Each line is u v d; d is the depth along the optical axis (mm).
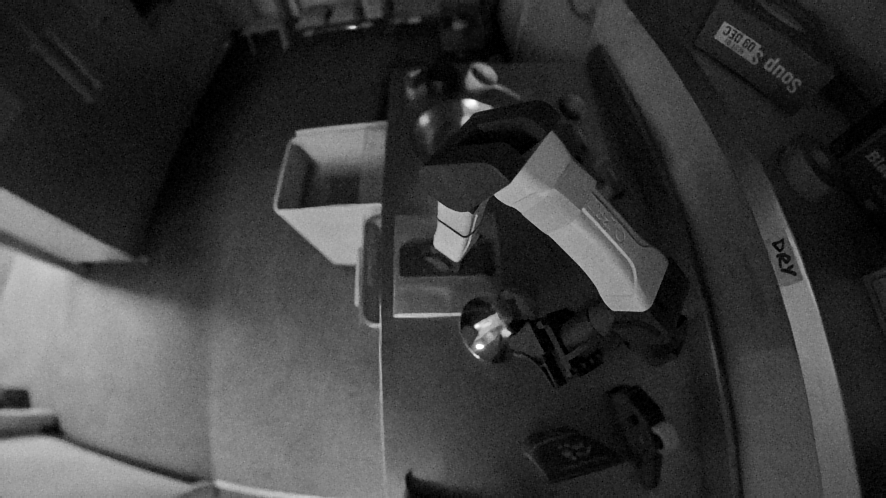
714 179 540
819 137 225
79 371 1276
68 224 1001
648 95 732
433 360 608
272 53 2477
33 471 642
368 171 1299
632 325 288
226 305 1523
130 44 1290
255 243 1683
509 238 719
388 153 822
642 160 762
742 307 470
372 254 1009
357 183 1298
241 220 1747
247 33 2270
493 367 601
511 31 2073
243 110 2160
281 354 1426
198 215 1765
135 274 1581
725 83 248
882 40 186
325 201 1246
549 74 964
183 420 1238
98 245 1229
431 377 593
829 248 170
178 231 1716
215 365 1381
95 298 1495
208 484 1078
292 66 2367
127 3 1196
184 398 1290
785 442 327
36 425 984
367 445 1257
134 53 1334
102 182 1211
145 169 1533
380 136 1168
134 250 1435
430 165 292
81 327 1400
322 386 1368
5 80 646
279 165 1916
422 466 518
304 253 1659
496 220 738
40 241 1121
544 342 417
